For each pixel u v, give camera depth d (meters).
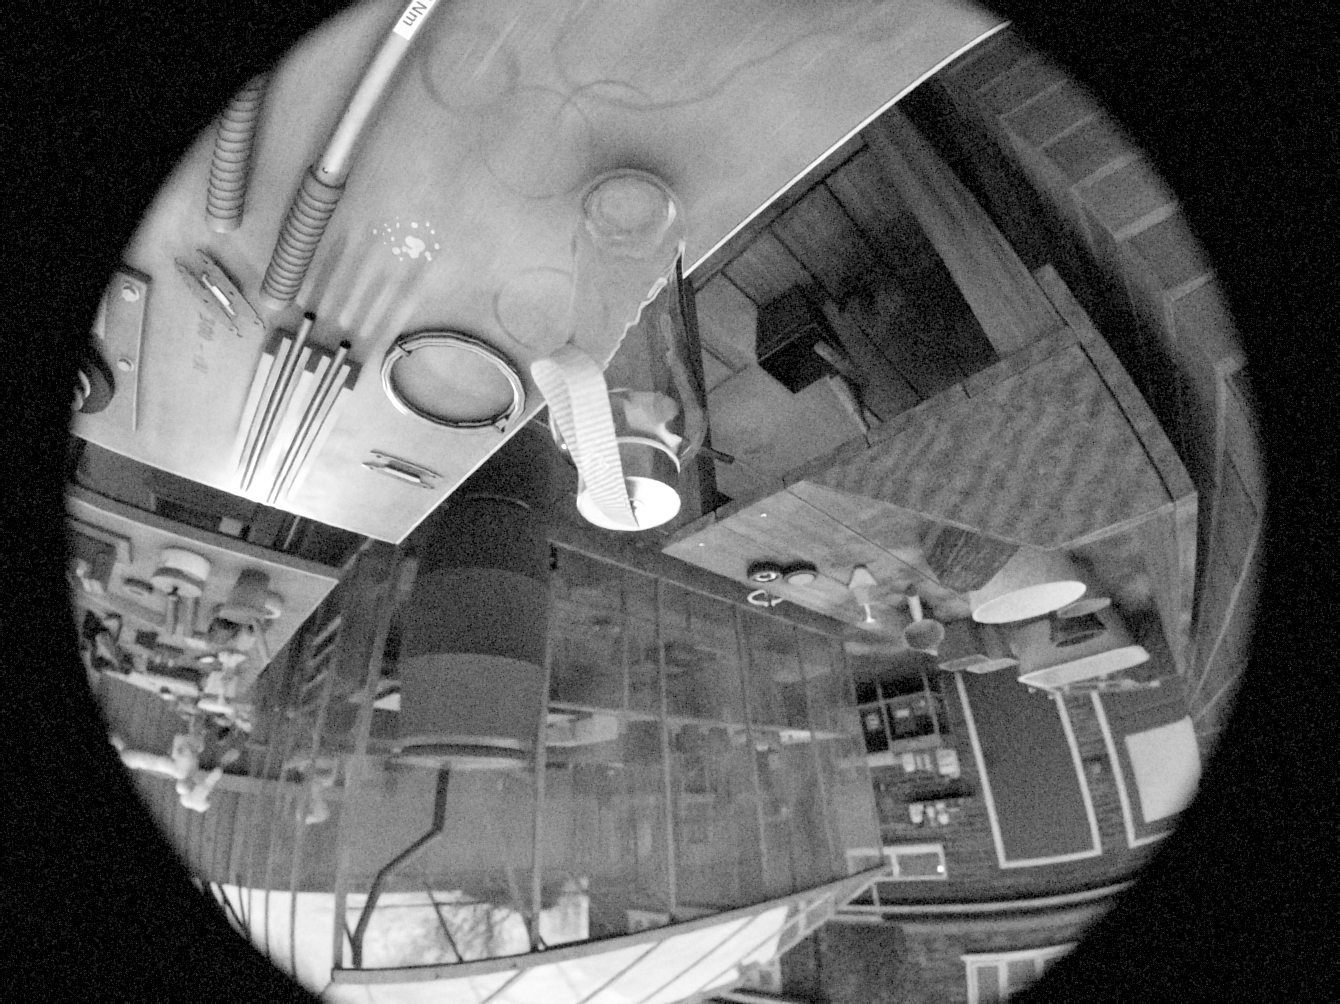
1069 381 0.417
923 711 5.409
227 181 0.254
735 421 1.815
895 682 5.863
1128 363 0.569
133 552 0.806
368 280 0.349
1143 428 0.363
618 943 1.663
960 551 0.643
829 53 0.243
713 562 0.783
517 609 1.464
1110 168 0.379
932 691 5.890
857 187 0.836
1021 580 0.713
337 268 0.338
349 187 0.291
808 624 3.531
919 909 4.987
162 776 2.742
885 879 5.500
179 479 1.199
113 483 1.912
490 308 0.378
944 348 1.159
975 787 5.192
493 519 1.571
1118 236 0.364
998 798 4.993
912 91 0.934
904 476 0.508
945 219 0.577
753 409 1.765
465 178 0.294
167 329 0.361
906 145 0.662
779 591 0.898
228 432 0.474
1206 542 0.570
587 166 0.294
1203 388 0.338
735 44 0.240
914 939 7.510
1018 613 0.833
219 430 0.470
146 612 1.049
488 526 1.552
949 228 0.569
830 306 1.054
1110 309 0.521
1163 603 0.831
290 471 0.523
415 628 1.411
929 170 0.618
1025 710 5.115
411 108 0.256
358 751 1.427
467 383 0.443
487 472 1.674
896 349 1.160
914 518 0.690
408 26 0.205
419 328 0.389
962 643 1.074
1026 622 1.165
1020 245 0.906
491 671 1.344
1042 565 0.710
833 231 0.908
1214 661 0.818
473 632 1.370
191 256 0.311
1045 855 4.471
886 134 0.699
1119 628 1.029
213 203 0.263
